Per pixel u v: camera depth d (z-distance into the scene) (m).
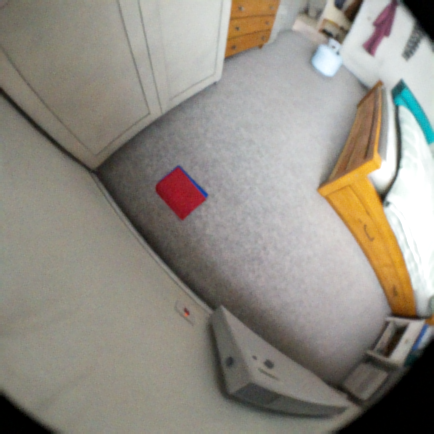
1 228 0.128
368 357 0.436
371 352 0.401
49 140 0.537
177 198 0.876
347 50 1.205
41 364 0.052
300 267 0.794
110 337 0.173
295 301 0.737
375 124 0.600
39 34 0.203
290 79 1.211
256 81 1.174
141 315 0.294
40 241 0.199
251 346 0.335
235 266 0.808
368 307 0.650
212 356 0.326
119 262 0.425
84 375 0.081
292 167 0.959
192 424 0.074
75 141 0.641
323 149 1.004
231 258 0.819
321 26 1.634
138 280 0.434
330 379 0.461
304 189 0.920
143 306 0.334
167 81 0.787
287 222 0.867
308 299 0.734
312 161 0.974
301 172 0.951
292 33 1.615
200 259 0.819
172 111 1.068
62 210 0.339
